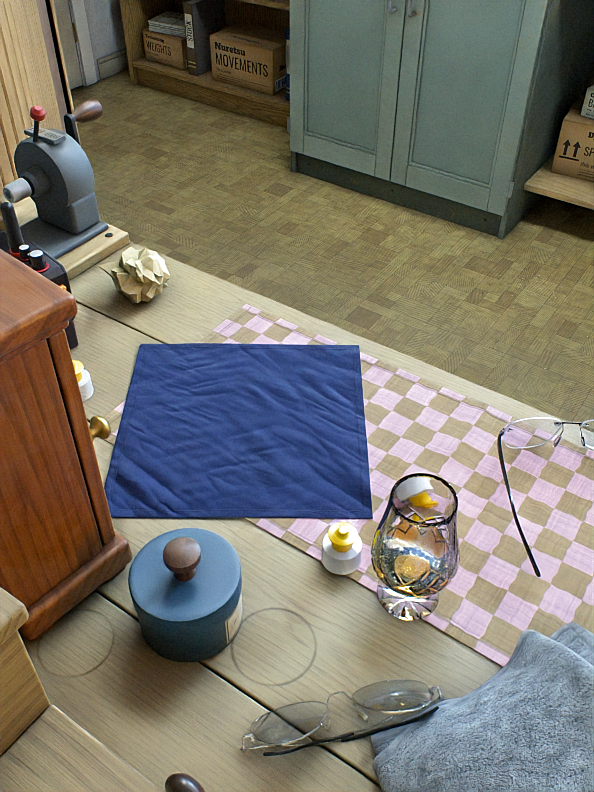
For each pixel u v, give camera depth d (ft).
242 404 2.470
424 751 1.585
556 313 6.987
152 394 2.508
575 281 7.364
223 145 9.501
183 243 7.832
